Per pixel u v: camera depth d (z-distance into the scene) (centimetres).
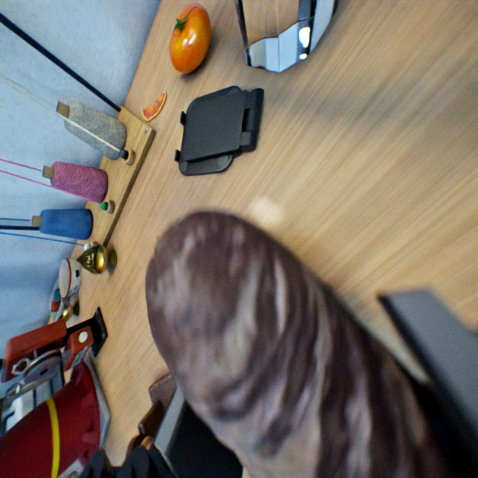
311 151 17.3
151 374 30.1
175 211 29.5
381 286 13.5
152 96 37.3
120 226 41.8
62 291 58.7
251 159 21.3
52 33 31.4
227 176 23.4
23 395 57.7
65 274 62.3
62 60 34.2
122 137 39.2
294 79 18.9
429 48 12.9
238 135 20.8
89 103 41.3
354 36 15.8
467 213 11.3
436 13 12.8
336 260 15.3
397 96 13.8
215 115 23.3
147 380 30.6
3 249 48.0
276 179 19.2
